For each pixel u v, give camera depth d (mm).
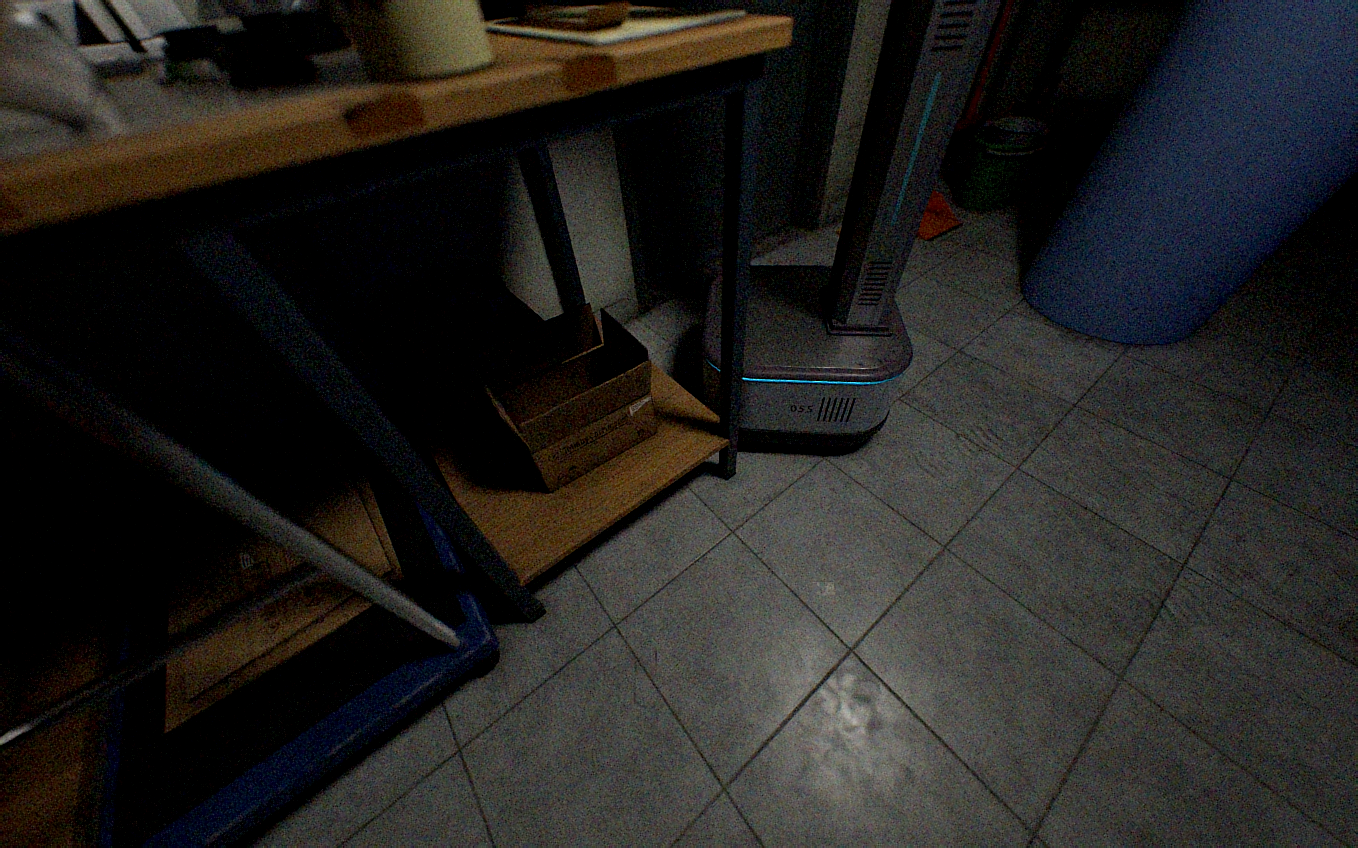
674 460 869
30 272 246
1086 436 1028
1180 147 965
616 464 871
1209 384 1112
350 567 431
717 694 724
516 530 785
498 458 900
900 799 624
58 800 562
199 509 827
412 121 299
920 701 700
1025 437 1037
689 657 764
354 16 297
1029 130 1776
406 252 949
